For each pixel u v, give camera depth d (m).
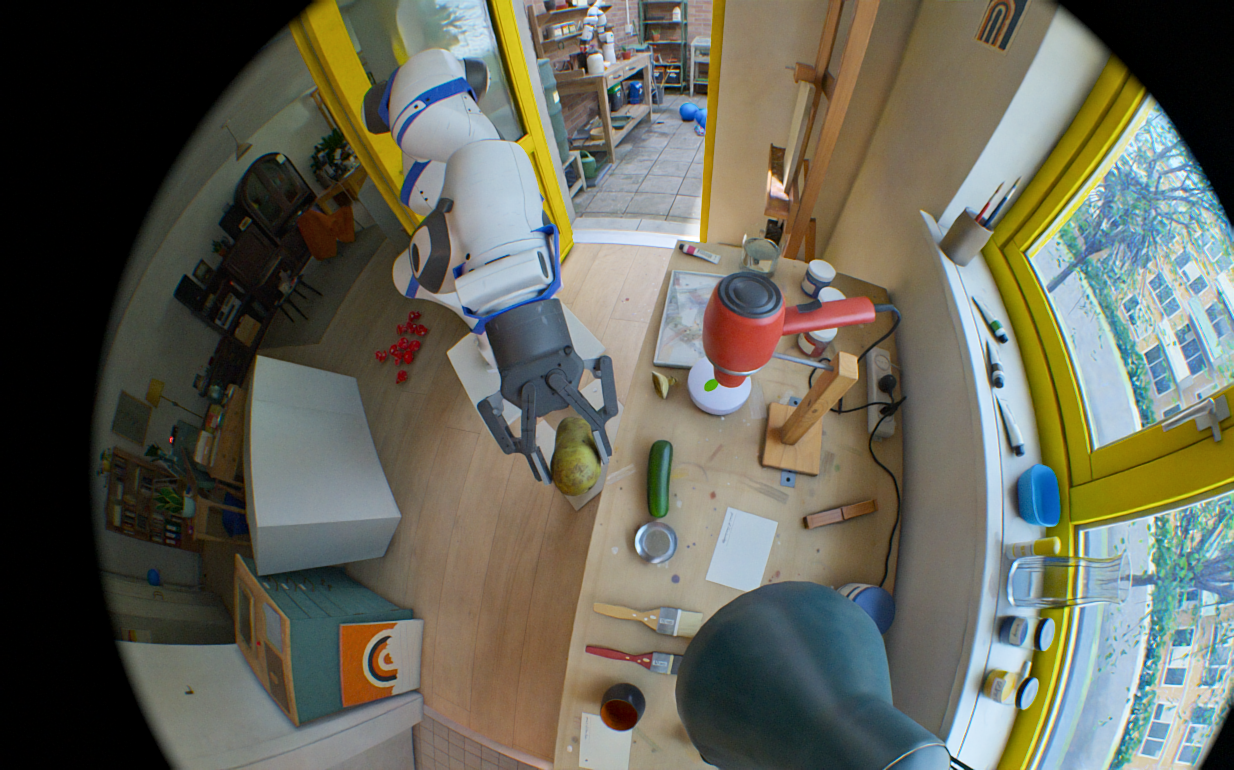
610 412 0.319
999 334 0.446
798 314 0.374
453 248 0.219
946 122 0.382
